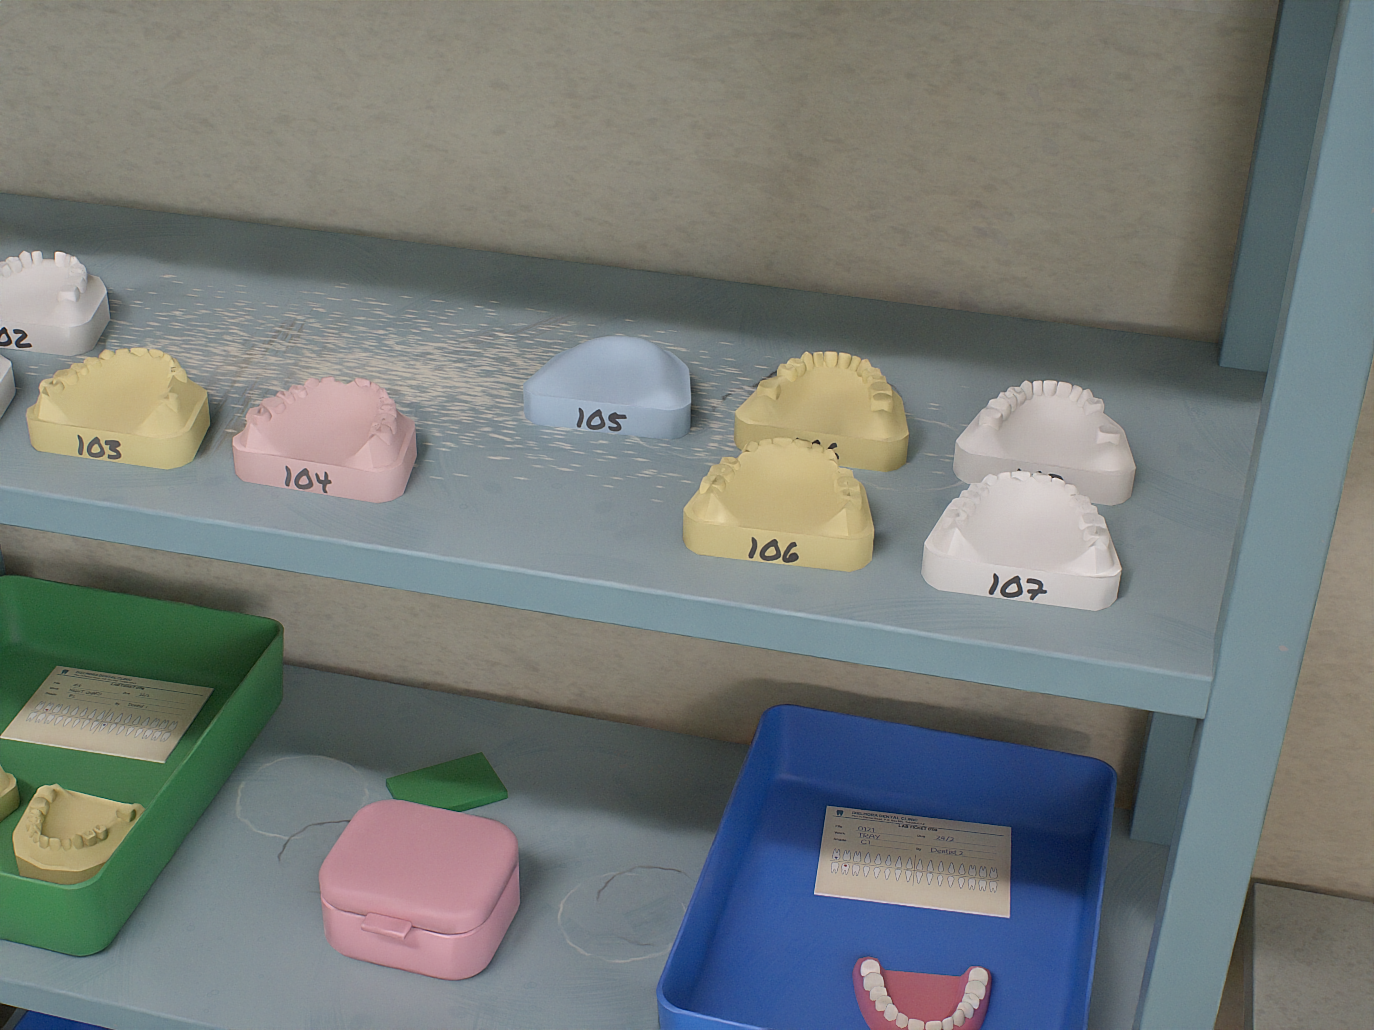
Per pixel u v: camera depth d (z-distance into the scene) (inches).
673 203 39.52
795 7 36.84
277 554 30.86
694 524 30.09
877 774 43.24
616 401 33.53
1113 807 40.30
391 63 39.46
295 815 42.67
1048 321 38.11
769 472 31.14
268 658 44.38
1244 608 27.01
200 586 47.81
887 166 38.00
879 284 39.31
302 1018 37.45
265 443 31.57
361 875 38.21
